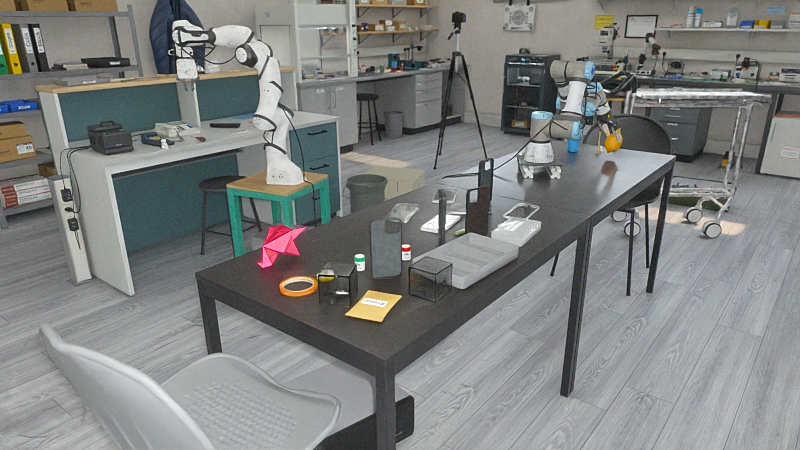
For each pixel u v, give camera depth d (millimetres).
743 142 3582
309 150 3716
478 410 2098
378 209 1990
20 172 4294
